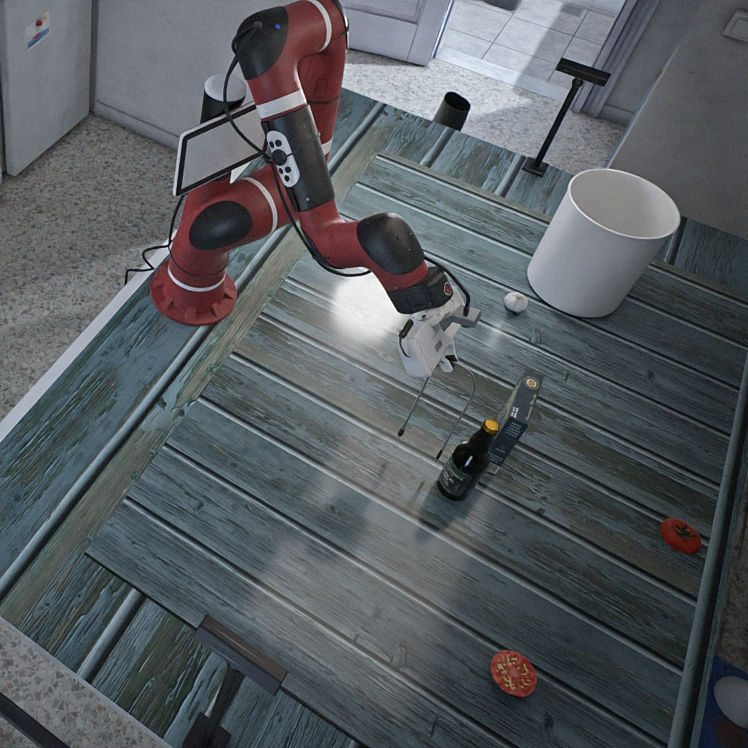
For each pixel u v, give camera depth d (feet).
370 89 13.972
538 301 6.969
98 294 10.769
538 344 6.660
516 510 5.681
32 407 6.168
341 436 6.046
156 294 6.898
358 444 6.004
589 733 4.756
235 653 3.753
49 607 5.181
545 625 5.162
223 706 4.203
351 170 8.073
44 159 12.567
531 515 5.659
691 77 8.256
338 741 4.709
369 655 5.019
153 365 6.450
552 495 5.763
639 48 12.718
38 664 7.697
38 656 7.745
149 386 6.317
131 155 12.674
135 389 6.296
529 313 6.878
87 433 6.028
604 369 6.506
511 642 5.088
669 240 7.509
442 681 4.928
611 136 13.244
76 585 5.277
